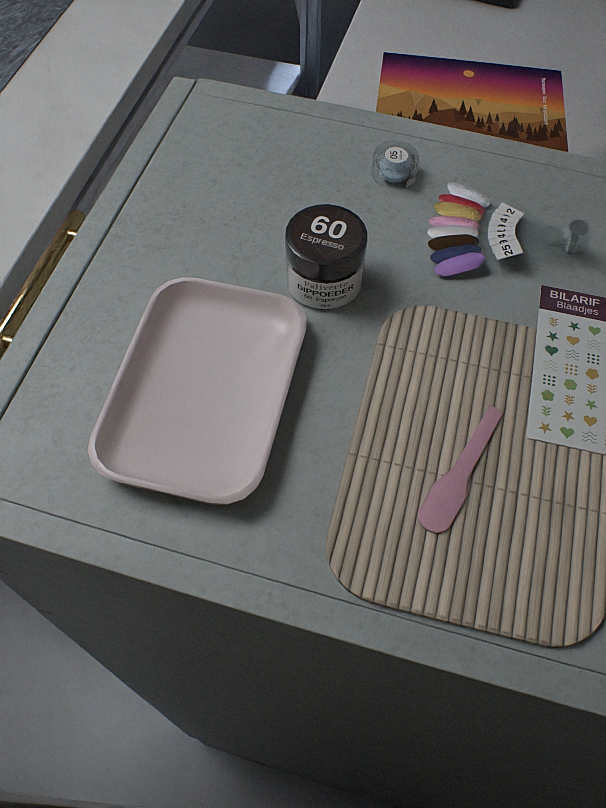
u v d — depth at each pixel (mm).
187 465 372
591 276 443
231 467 371
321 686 451
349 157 492
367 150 496
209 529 359
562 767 462
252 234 456
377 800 1318
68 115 892
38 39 966
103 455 368
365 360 410
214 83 530
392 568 346
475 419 387
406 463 374
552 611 337
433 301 431
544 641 330
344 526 357
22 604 1490
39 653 1441
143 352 400
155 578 346
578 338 413
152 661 576
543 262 448
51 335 416
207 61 2017
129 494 368
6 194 823
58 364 406
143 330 400
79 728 1373
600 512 362
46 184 831
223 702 675
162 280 437
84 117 890
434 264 446
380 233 458
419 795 961
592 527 358
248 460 373
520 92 933
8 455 377
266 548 354
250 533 358
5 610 1483
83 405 393
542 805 674
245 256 447
